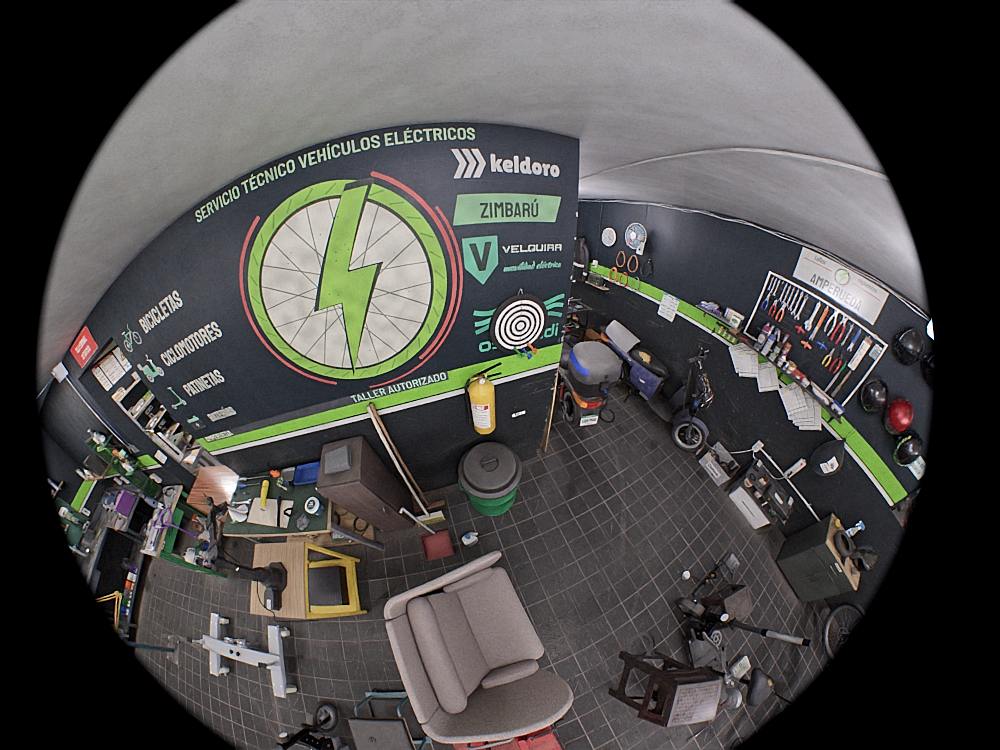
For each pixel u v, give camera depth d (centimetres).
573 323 331.6
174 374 50.1
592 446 212.3
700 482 154.8
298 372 83.2
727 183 48.1
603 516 155.2
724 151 26.0
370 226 61.9
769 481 99.7
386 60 14.2
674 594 87.9
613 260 274.0
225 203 32.8
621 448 205.2
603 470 189.5
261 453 100.1
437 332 97.1
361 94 22.3
